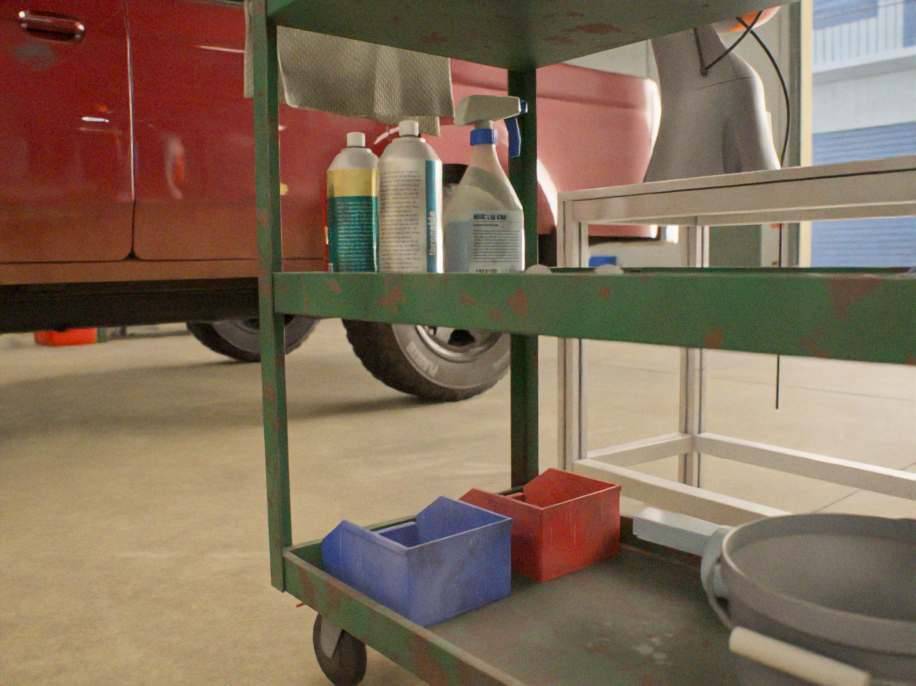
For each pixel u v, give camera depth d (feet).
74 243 6.416
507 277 1.907
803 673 1.445
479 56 3.372
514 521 3.060
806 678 1.447
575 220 4.488
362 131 8.101
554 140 10.141
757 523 1.964
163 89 6.715
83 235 6.446
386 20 2.840
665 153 4.268
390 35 3.033
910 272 2.021
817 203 3.274
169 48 6.732
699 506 3.882
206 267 7.233
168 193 6.796
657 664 2.334
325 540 2.953
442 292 2.101
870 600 1.953
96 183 6.405
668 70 4.283
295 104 3.095
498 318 1.941
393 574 2.615
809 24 23.881
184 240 7.014
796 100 23.529
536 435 3.781
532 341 3.760
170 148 6.781
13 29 5.940
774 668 1.575
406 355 8.598
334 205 2.760
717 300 1.472
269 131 2.892
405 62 3.493
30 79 6.035
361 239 2.748
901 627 1.381
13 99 5.963
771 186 3.449
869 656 1.421
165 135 6.744
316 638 3.041
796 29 23.345
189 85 6.867
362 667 2.888
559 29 2.979
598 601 2.792
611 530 3.210
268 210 2.815
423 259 2.546
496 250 3.070
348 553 2.830
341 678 2.912
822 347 1.321
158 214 6.800
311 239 7.845
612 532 3.215
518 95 3.686
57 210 6.254
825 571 1.990
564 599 2.816
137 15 6.619
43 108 6.103
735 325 1.446
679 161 4.176
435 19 2.838
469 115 3.035
